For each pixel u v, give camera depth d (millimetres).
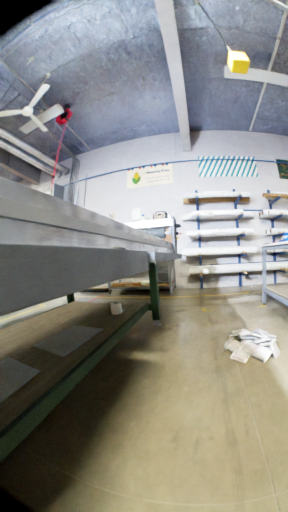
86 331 1121
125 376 1011
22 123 2159
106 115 3050
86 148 4158
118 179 4299
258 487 222
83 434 467
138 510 146
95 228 495
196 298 3248
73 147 3923
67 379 566
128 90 2424
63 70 1358
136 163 4245
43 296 158
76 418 558
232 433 530
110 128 3564
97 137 3800
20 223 229
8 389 352
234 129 3952
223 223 4163
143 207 4283
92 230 478
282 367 969
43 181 4500
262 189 4047
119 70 1833
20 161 3415
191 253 3847
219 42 1326
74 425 506
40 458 232
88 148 3974
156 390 885
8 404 282
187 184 4180
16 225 219
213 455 420
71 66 1349
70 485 170
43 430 396
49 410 394
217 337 1600
